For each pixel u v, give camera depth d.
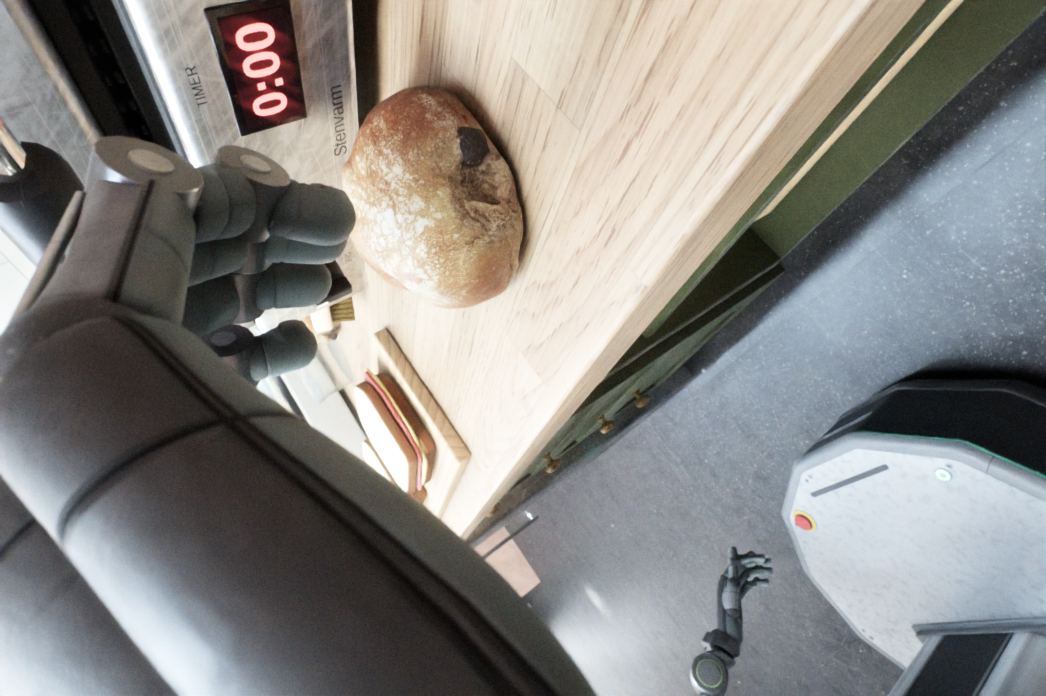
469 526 0.656
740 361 1.367
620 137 0.173
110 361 0.056
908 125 0.720
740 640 1.105
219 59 0.219
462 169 0.221
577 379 0.267
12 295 0.712
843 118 0.474
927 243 0.913
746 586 1.205
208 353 0.065
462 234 0.221
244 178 0.108
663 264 0.184
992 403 0.827
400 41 0.256
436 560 0.053
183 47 0.208
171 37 0.203
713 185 0.153
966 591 0.861
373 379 0.511
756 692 2.054
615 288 0.210
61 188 0.162
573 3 0.164
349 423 0.898
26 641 0.057
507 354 0.319
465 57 0.221
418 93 0.224
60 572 0.058
